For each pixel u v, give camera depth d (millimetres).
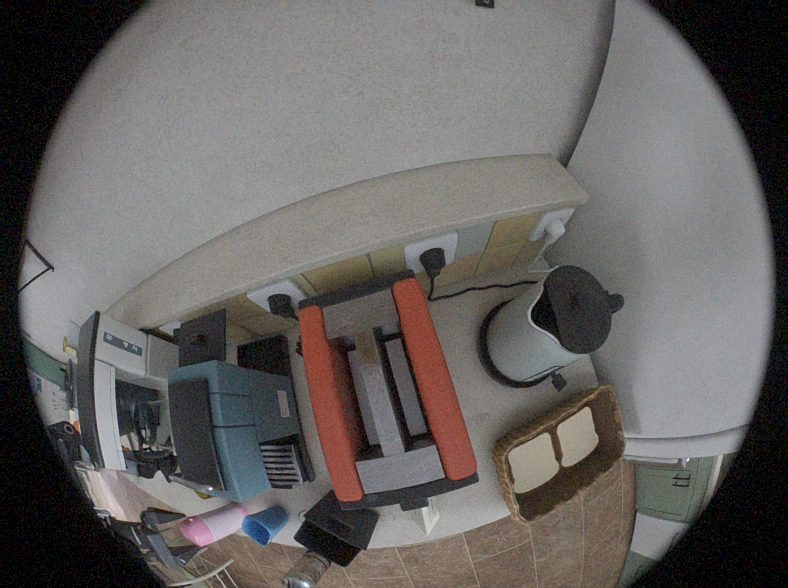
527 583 433
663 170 144
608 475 760
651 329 231
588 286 235
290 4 91
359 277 376
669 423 153
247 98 176
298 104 210
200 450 172
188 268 315
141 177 171
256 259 300
